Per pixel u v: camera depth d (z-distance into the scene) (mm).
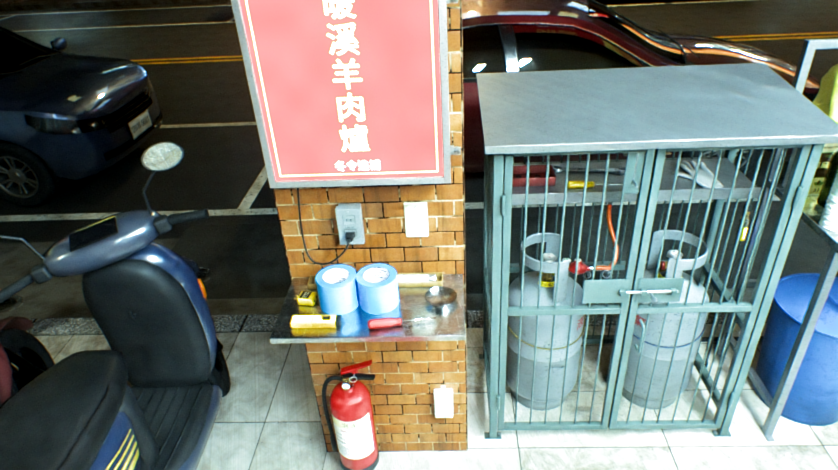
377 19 1352
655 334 2235
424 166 1546
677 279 1935
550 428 2339
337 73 1421
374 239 1814
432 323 1668
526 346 2295
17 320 2526
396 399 2186
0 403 2196
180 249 4159
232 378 2743
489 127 1745
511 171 1747
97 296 2014
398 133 1499
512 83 2000
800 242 3874
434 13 1342
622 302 1992
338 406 1990
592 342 2706
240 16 1353
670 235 2288
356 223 1733
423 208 1740
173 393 2270
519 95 1918
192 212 1920
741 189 1973
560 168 2160
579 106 1830
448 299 1756
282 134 1509
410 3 1332
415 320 1666
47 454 1433
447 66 1402
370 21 1355
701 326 2242
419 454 2327
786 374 2161
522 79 2023
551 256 2223
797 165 1713
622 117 1756
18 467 1389
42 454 1432
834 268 1897
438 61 1399
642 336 2015
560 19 4244
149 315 2082
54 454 1435
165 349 2206
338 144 1519
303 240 1755
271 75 1428
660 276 2253
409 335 1628
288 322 1701
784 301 2281
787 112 1730
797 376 2271
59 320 3187
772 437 2316
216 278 3822
